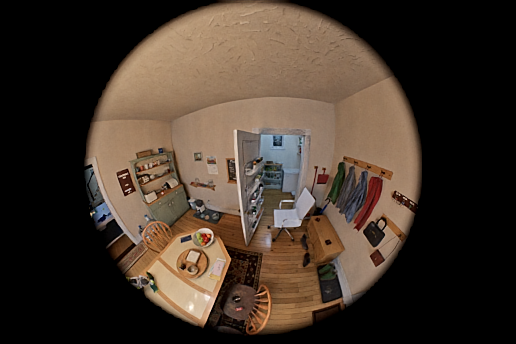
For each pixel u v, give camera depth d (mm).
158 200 1350
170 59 267
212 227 1818
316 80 692
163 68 317
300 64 509
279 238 1550
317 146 1478
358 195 672
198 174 2162
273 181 3831
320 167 1571
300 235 1533
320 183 1616
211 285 372
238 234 1691
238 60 521
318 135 1417
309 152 1524
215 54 399
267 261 1092
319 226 1241
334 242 844
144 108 746
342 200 977
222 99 1384
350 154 972
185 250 642
